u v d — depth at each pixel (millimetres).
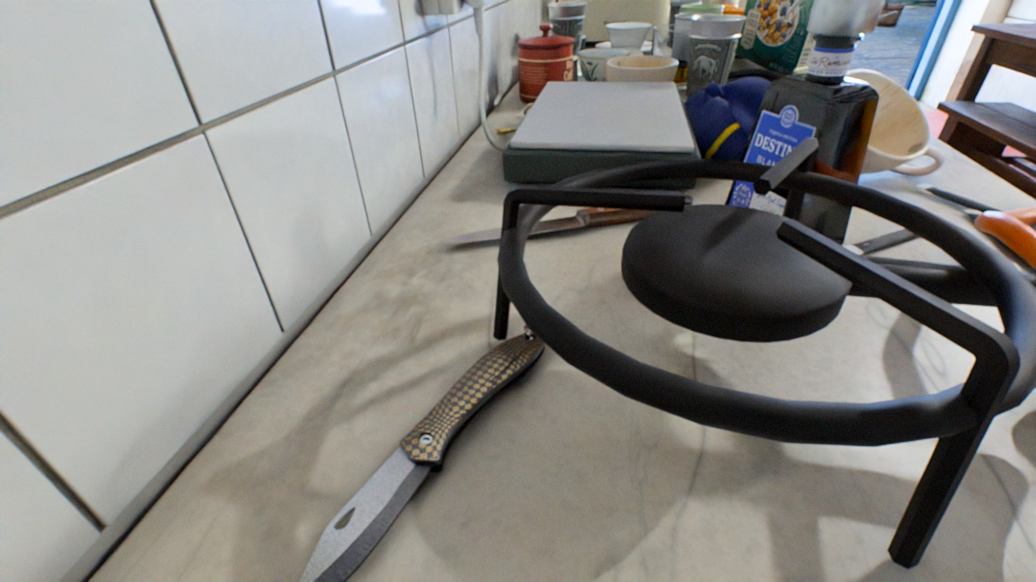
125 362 221
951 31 3636
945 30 3666
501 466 244
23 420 184
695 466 239
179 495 237
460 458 248
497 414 271
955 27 3596
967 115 2141
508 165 516
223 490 239
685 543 209
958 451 163
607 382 180
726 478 233
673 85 683
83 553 210
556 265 398
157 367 238
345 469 246
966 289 232
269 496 235
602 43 1211
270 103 302
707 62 692
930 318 162
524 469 242
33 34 177
